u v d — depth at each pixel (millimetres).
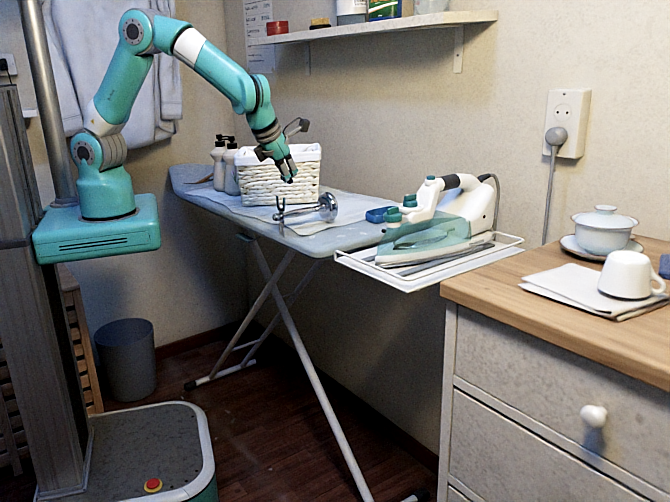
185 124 2251
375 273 1046
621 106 1007
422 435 1722
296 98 1905
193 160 2310
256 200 1489
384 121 1553
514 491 870
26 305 1219
